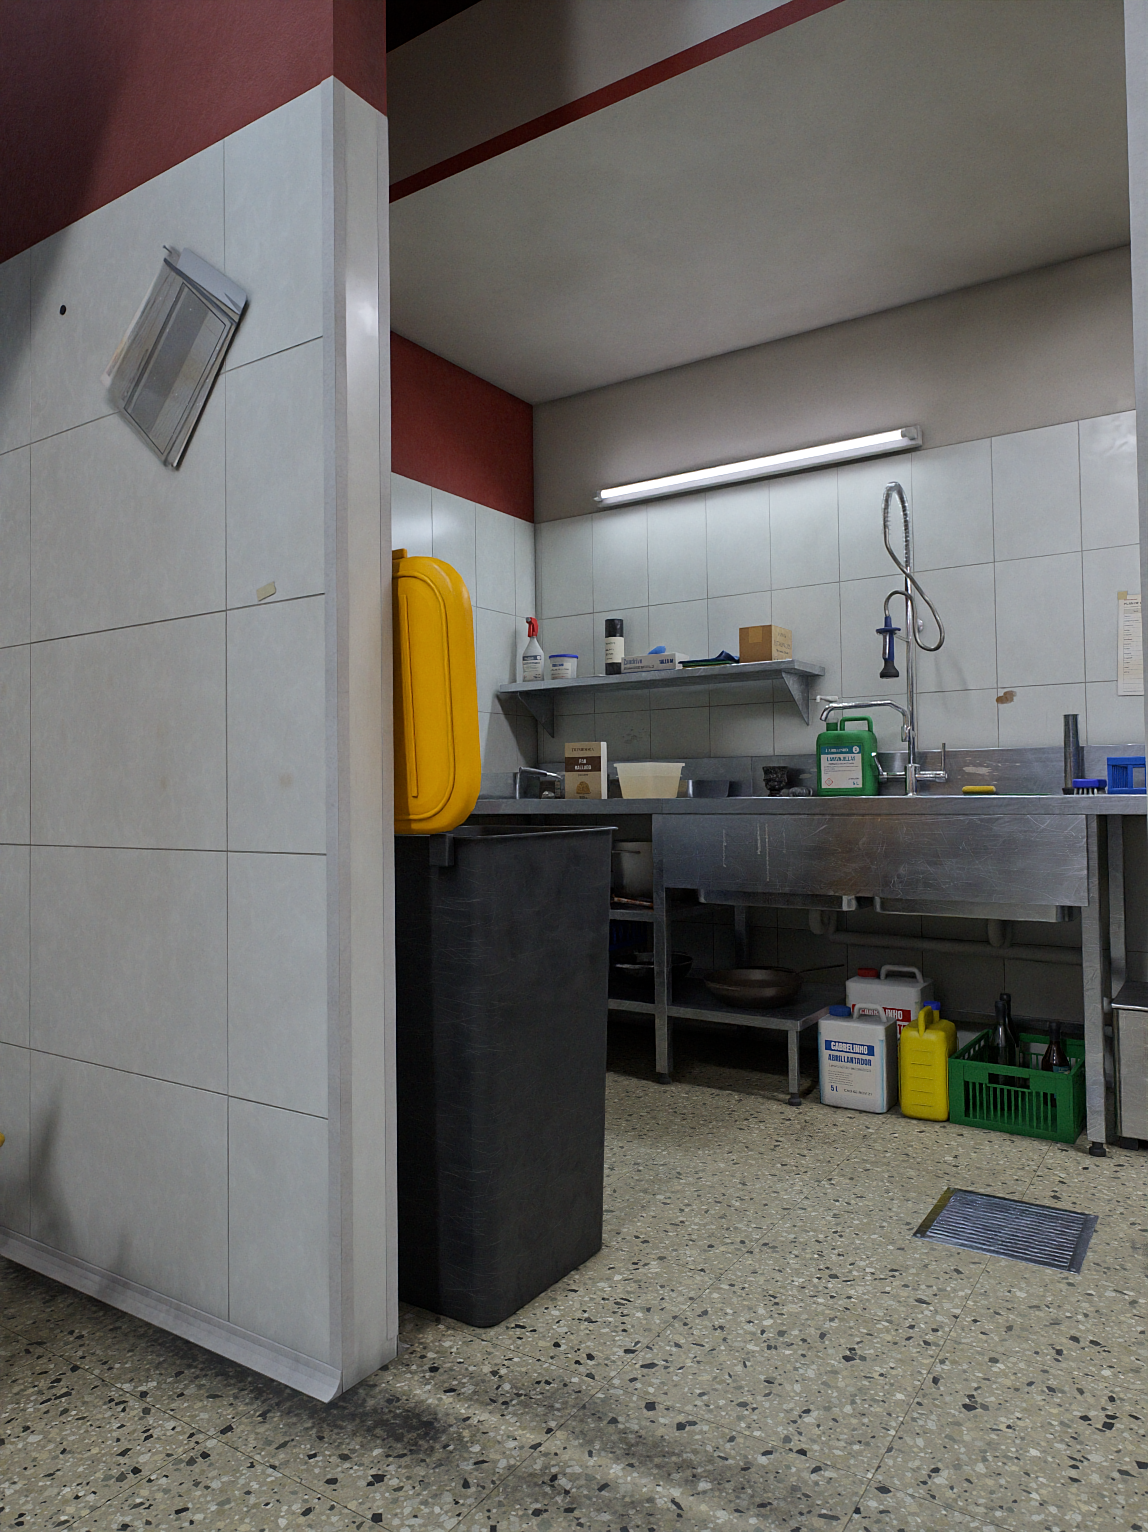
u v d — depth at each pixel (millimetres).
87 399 1930
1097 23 2158
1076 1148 2504
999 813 2550
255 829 1647
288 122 1630
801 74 2300
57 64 2019
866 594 3455
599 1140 1972
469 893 1695
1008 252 3080
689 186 2721
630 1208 2180
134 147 1872
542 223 2889
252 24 1694
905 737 3216
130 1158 1818
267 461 1645
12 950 2046
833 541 3521
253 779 1652
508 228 2912
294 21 1637
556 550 4162
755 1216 2131
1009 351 3223
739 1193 2253
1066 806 2466
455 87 2658
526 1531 1231
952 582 3301
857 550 3475
